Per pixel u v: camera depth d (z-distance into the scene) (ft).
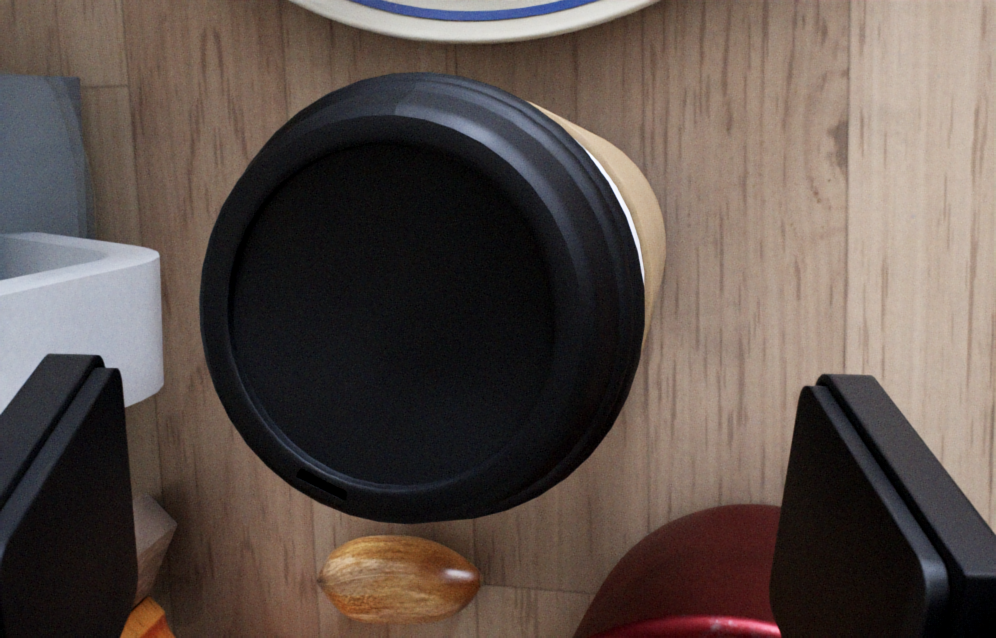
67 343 0.658
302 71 0.897
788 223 0.812
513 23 0.781
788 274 0.818
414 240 0.525
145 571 0.894
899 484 0.348
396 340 0.533
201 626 1.007
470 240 0.518
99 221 0.970
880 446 0.367
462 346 0.525
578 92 0.839
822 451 0.398
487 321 0.520
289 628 0.982
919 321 0.798
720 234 0.827
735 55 0.804
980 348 0.790
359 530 0.948
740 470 0.850
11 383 0.615
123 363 0.712
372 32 0.875
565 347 0.505
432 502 0.529
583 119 0.841
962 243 0.782
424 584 0.872
